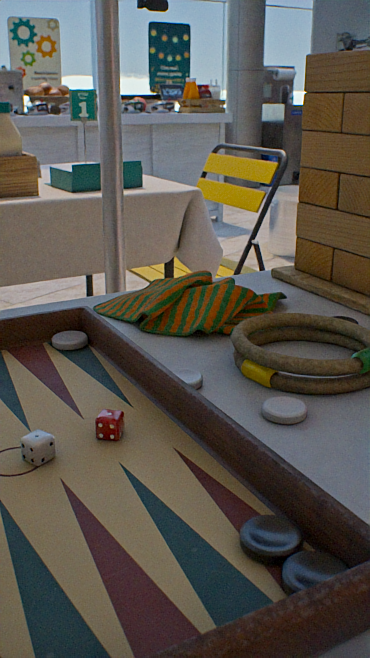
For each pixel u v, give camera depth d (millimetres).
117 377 505
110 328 536
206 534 323
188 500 351
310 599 247
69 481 368
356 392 493
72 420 438
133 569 299
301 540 308
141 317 660
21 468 381
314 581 282
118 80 1024
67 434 419
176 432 422
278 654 243
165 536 322
